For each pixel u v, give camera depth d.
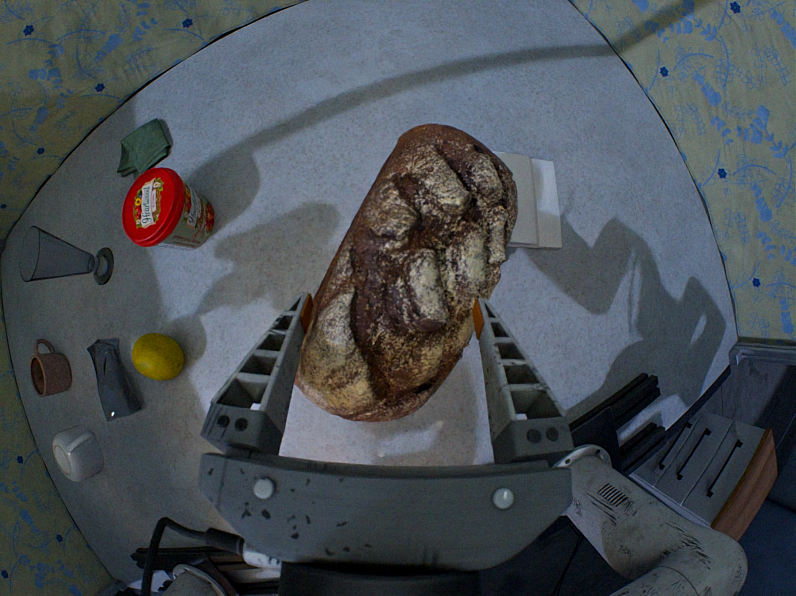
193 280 0.424
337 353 0.123
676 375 0.419
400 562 0.053
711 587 0.075
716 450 0.469
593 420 0.371
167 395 0.417
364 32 0.443
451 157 0.135
